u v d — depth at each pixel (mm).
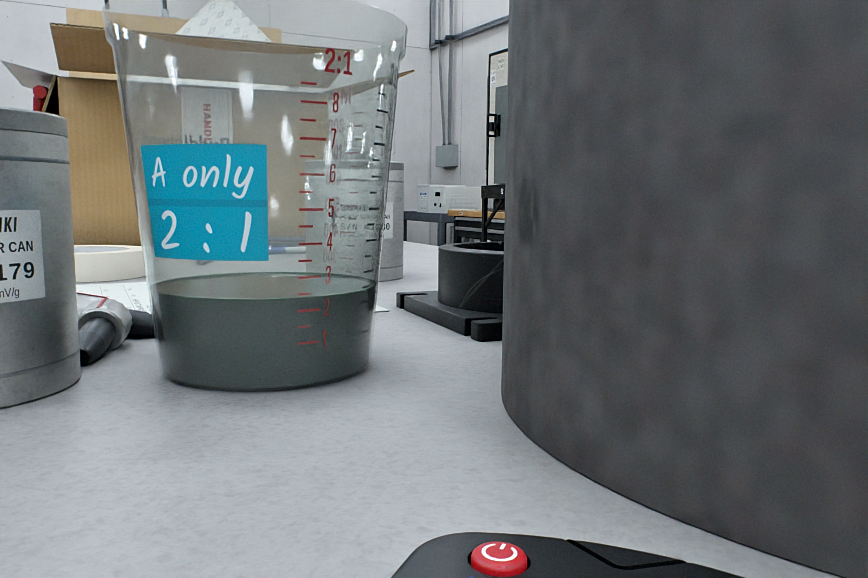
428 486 194
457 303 433
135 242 1027
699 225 164
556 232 209
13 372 260
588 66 191
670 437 174
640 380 180
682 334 169
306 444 225
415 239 7423
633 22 175
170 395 278
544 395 219
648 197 175
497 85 4136
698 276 165
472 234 5572
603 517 176
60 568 150
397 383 299
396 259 656
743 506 161
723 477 164
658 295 174
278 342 278
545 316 217
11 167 254
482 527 170
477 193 6100
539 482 197
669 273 171
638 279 179
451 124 6896
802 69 145
